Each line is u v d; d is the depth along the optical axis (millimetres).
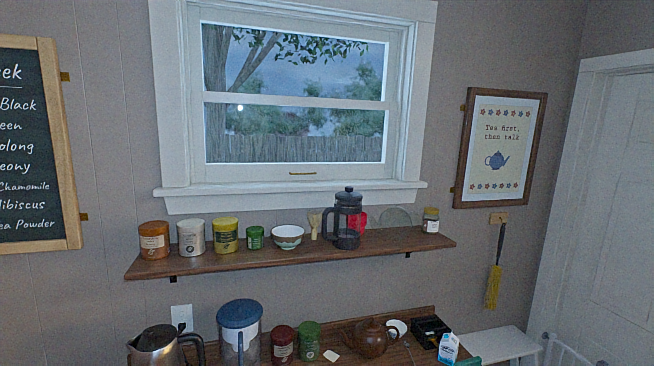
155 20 884
